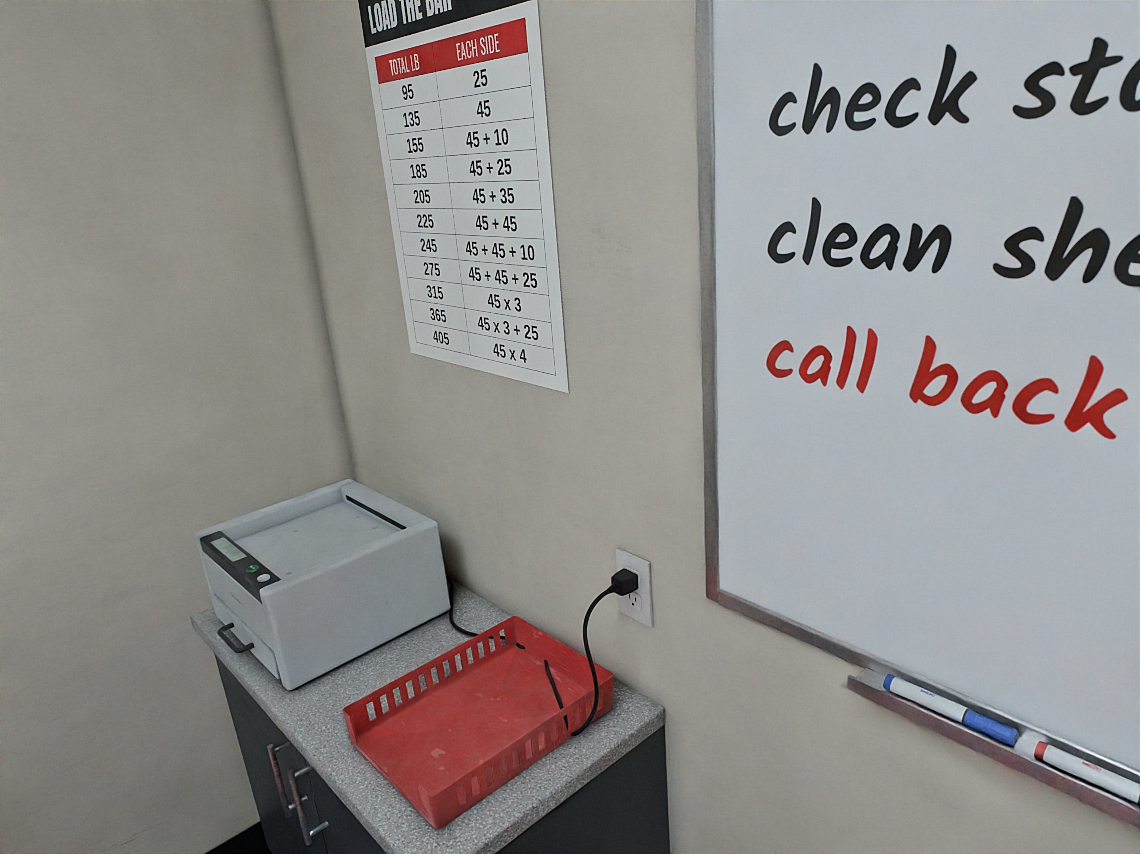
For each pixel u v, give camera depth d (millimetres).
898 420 811
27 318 1413
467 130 1211
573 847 1183
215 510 1712
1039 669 776
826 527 916
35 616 1522
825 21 749
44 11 1338
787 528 959
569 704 1189
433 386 1517
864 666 927
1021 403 716
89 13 1380
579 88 1019
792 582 978
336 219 1614
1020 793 842
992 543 774
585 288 1120
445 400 1499
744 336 924
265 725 1513
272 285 1692
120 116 1443
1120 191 617
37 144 1370
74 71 1383
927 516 818
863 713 968
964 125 685
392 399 1660
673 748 1279
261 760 1635
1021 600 769
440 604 1543
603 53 973
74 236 1434
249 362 1694
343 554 1405
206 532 1546
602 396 1159
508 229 1207
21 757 1558
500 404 1364
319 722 1292
